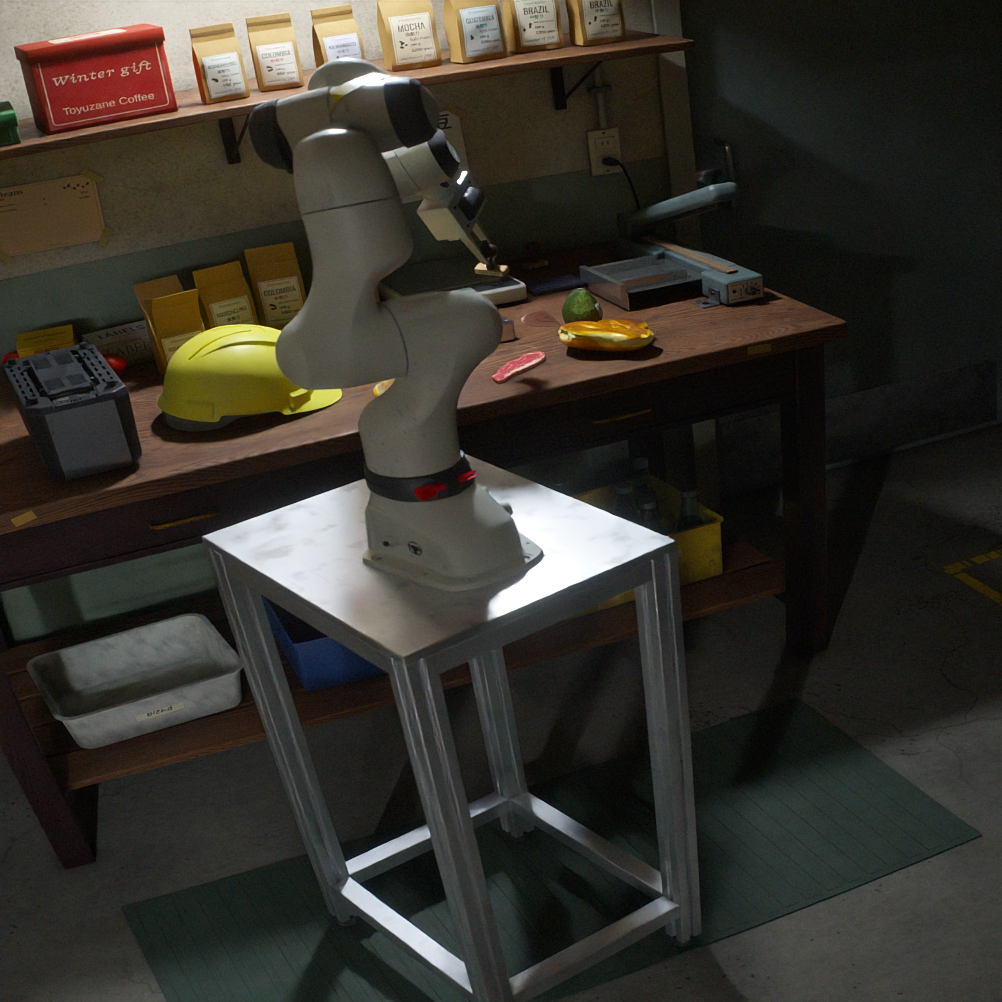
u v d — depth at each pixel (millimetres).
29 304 2759
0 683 2327
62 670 2814
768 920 2312
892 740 2743
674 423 2605
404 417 1733
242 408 2346
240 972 2292
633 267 2852
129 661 2872
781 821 2547
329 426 2354
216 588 3243
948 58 3331
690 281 2846
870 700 2873
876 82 3288
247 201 2832
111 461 2229
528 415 2474
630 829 2568
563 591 1741
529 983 2065
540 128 2995
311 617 1786
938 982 2135
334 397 2452
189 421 2367
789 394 2676
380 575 1808
